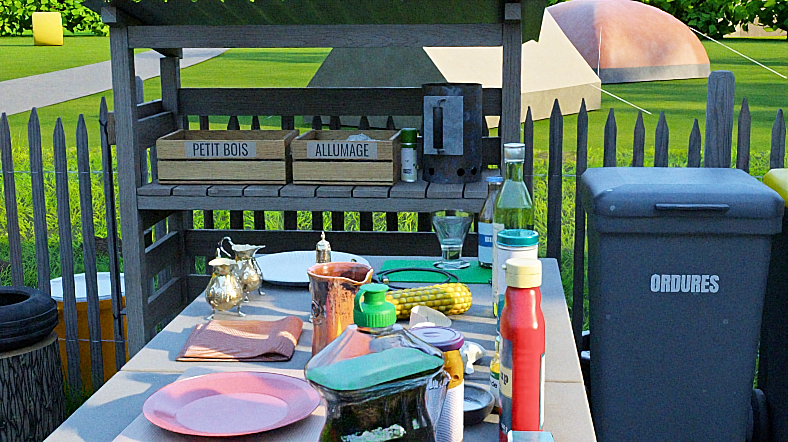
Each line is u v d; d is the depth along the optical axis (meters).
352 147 2.885
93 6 2.783
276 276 1.906
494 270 1.628
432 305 1.625
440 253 3.294
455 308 1.638
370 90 3.216
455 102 2.867
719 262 2.709
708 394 2.808
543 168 9.149
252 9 2.848
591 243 2.988
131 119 2.866
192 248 3.371
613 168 3.021
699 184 2.730
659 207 2.640
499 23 2.725
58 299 3.667
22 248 6.090
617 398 2.834
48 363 3.166
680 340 2.774
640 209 2.670
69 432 1.206
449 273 1.900
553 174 3.328
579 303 3.401
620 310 2.767
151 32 2.818
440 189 2.846
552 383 1.353
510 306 1.122
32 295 3.217
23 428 3.102
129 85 2.848
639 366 2.804
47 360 3.161
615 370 2.813
